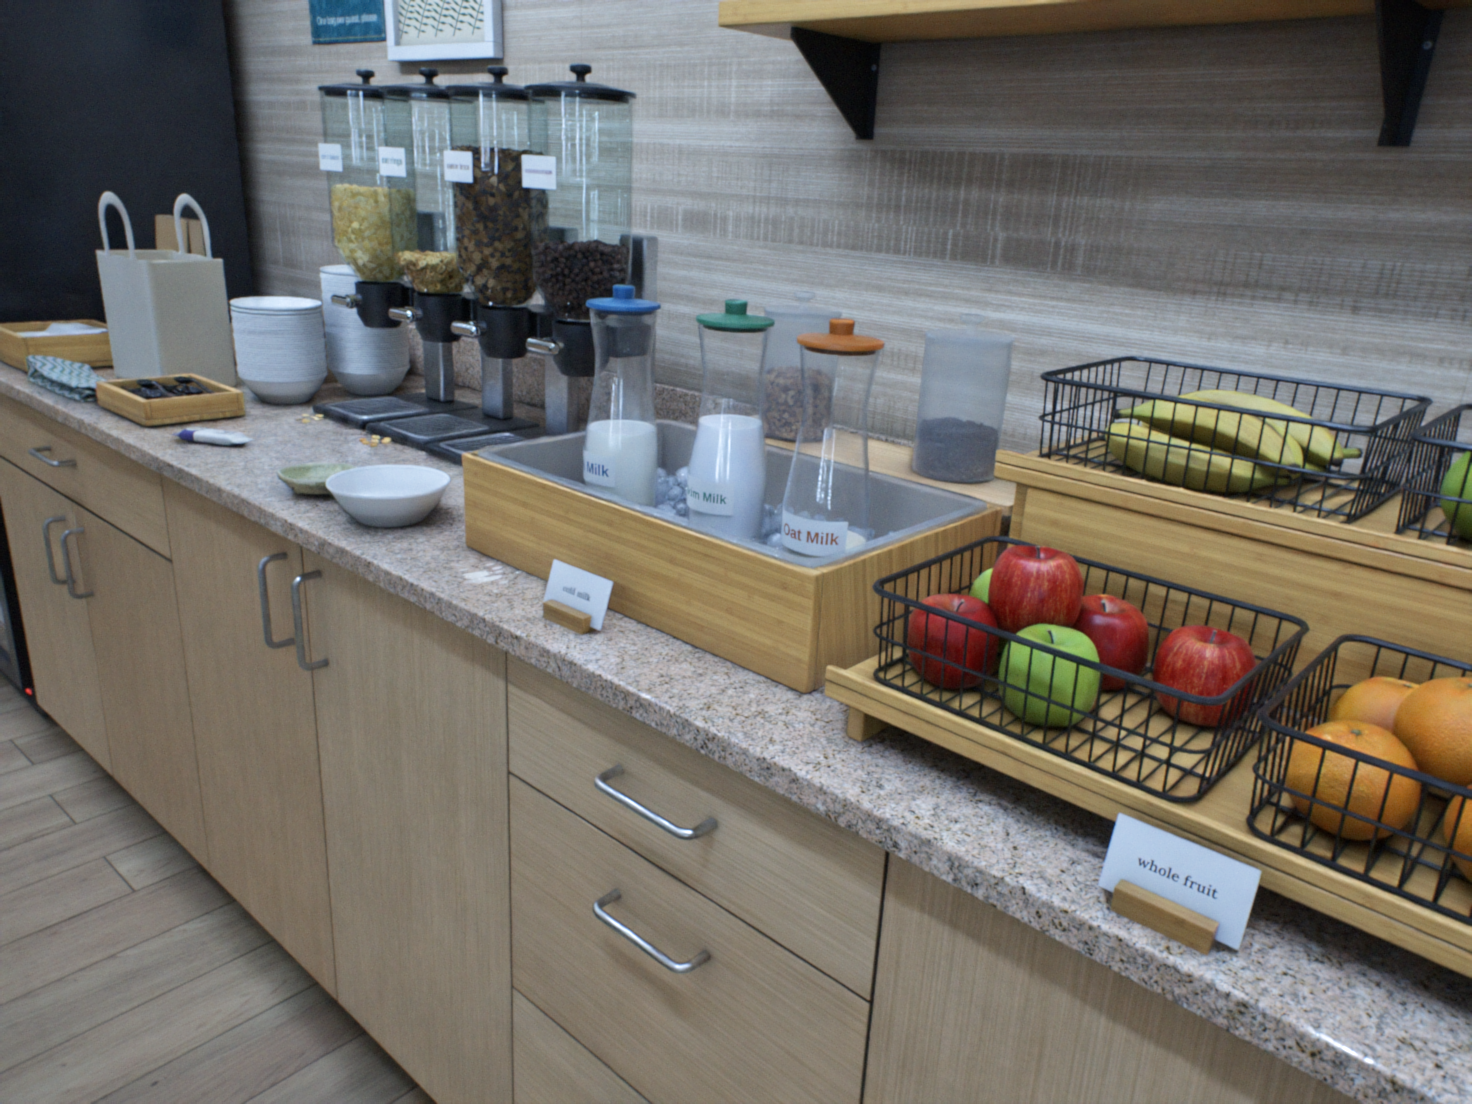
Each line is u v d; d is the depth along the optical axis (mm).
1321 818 702
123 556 1922
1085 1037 763
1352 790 683
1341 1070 616
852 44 1430
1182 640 850
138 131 2435
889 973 877
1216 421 909
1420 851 705
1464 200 1069
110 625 2052
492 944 1316
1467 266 1078
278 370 1948
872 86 1473
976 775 867
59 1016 1773
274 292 2761
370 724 1415
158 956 1908
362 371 2068
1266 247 1193
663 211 1790
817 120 1549
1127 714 873
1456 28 1048
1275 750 748
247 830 1796
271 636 1491
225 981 1858
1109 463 1035
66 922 1981
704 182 1716
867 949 889
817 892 914
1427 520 909
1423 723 696
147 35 2404
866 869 870
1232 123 1190
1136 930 697
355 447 1738
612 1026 1173
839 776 854
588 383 1979
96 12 2327
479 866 1299
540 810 1181
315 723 1531
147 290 1975
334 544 1312
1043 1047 789
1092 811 761
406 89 1612
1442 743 686
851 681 885
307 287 2643
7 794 2354
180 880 2103
